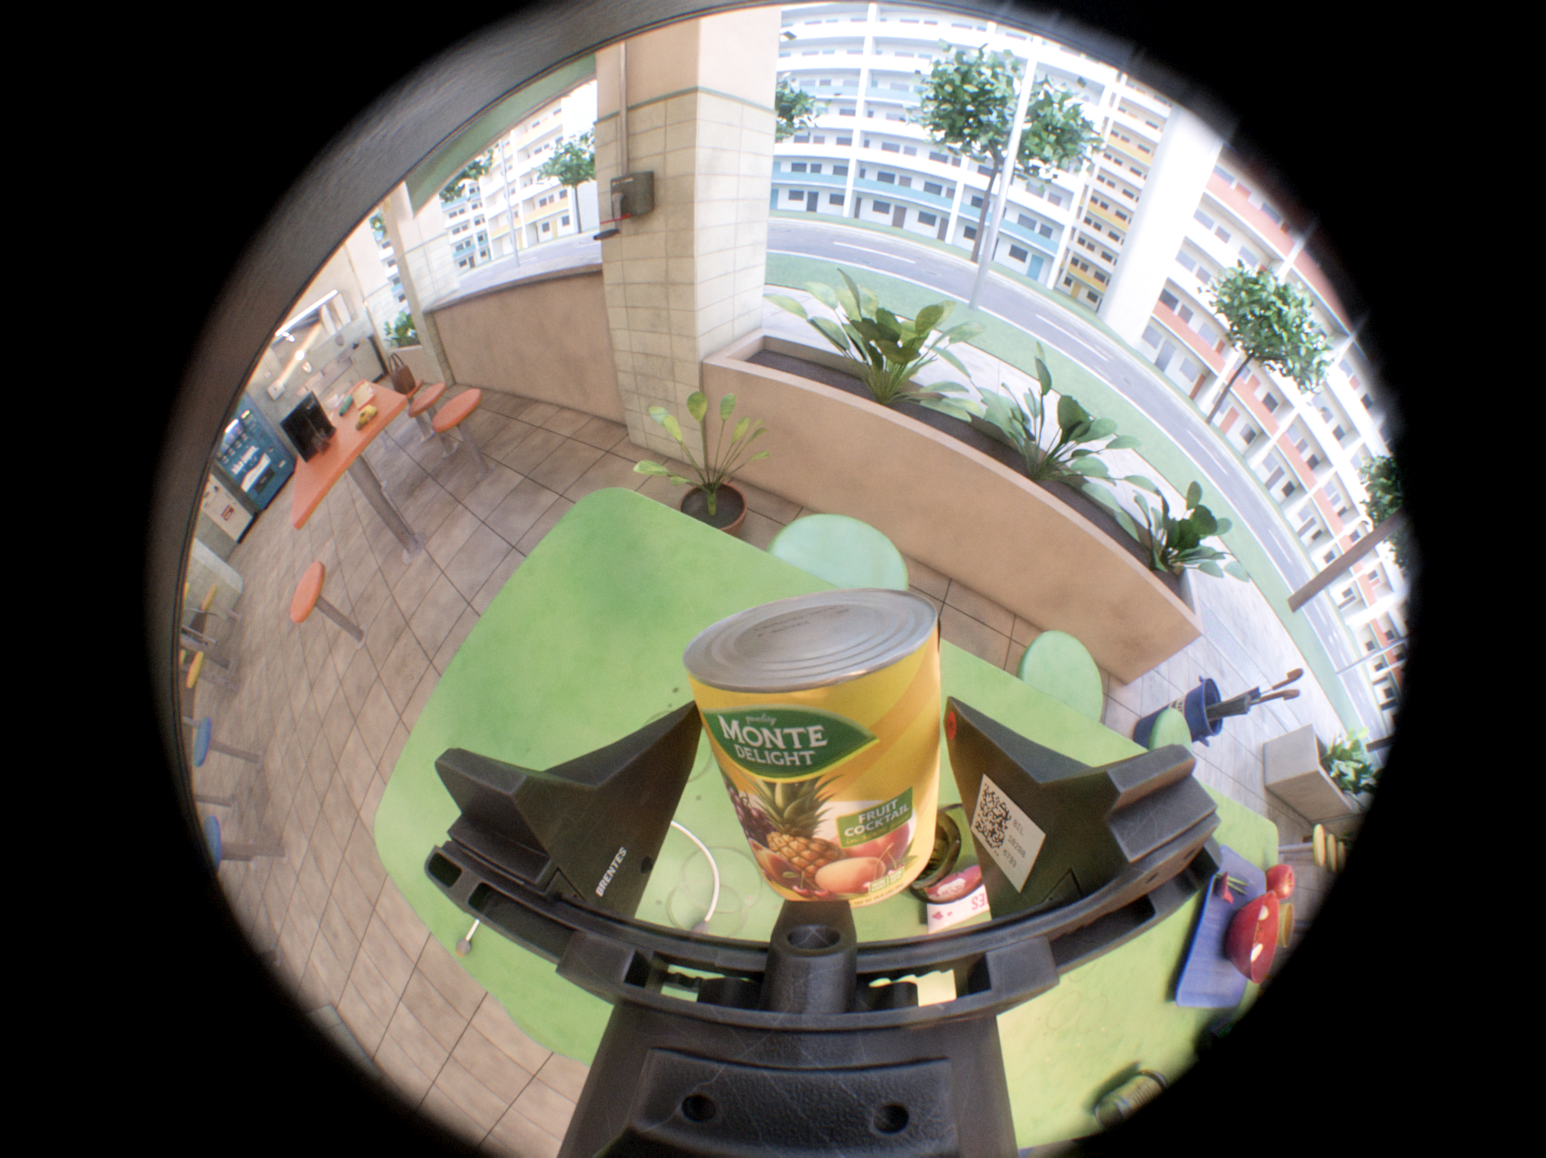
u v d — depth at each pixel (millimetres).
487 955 162
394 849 194
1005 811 69
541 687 341
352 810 602
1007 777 71
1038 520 962
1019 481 935
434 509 1423
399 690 947
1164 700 1090
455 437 1743
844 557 820
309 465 609
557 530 441
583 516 454
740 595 410
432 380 2237
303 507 475
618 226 651
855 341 959
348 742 751
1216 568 628
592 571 414
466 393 1228
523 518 1398
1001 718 351
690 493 1245
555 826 54
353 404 858
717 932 235
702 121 374
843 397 1049
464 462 1603
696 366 1140
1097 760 316
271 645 789
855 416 1057
